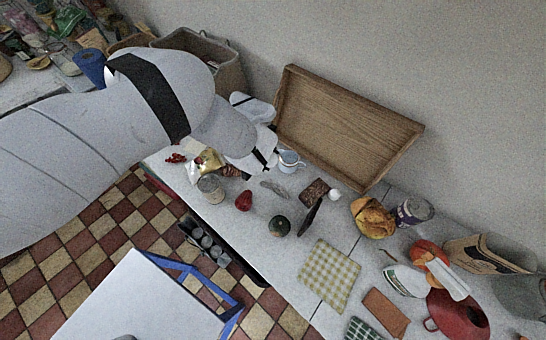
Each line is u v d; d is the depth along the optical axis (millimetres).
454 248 625
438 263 452
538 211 537
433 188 680
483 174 555
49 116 133
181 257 1401
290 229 715
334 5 513
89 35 1044
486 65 418
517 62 392
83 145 137
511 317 590
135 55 180
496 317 590
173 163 862
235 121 286
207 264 1375
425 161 633
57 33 1152
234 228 722
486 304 604
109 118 147
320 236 701
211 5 785
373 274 641
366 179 755
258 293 1286
